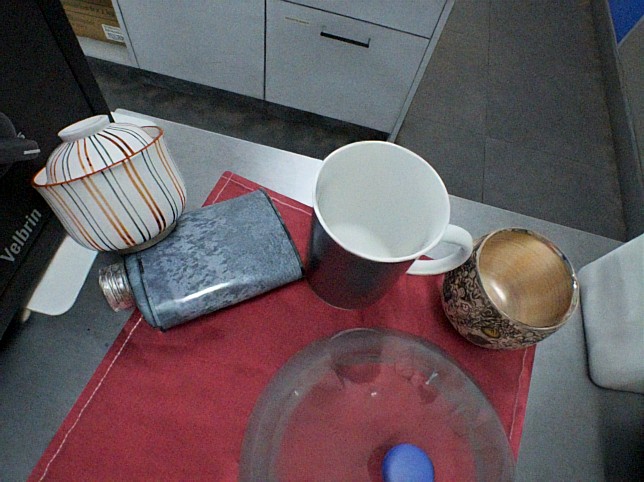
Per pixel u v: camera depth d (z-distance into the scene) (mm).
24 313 272
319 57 1180
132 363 267
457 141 1576
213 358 274
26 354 262
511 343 250
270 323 289
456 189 1474
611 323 290
